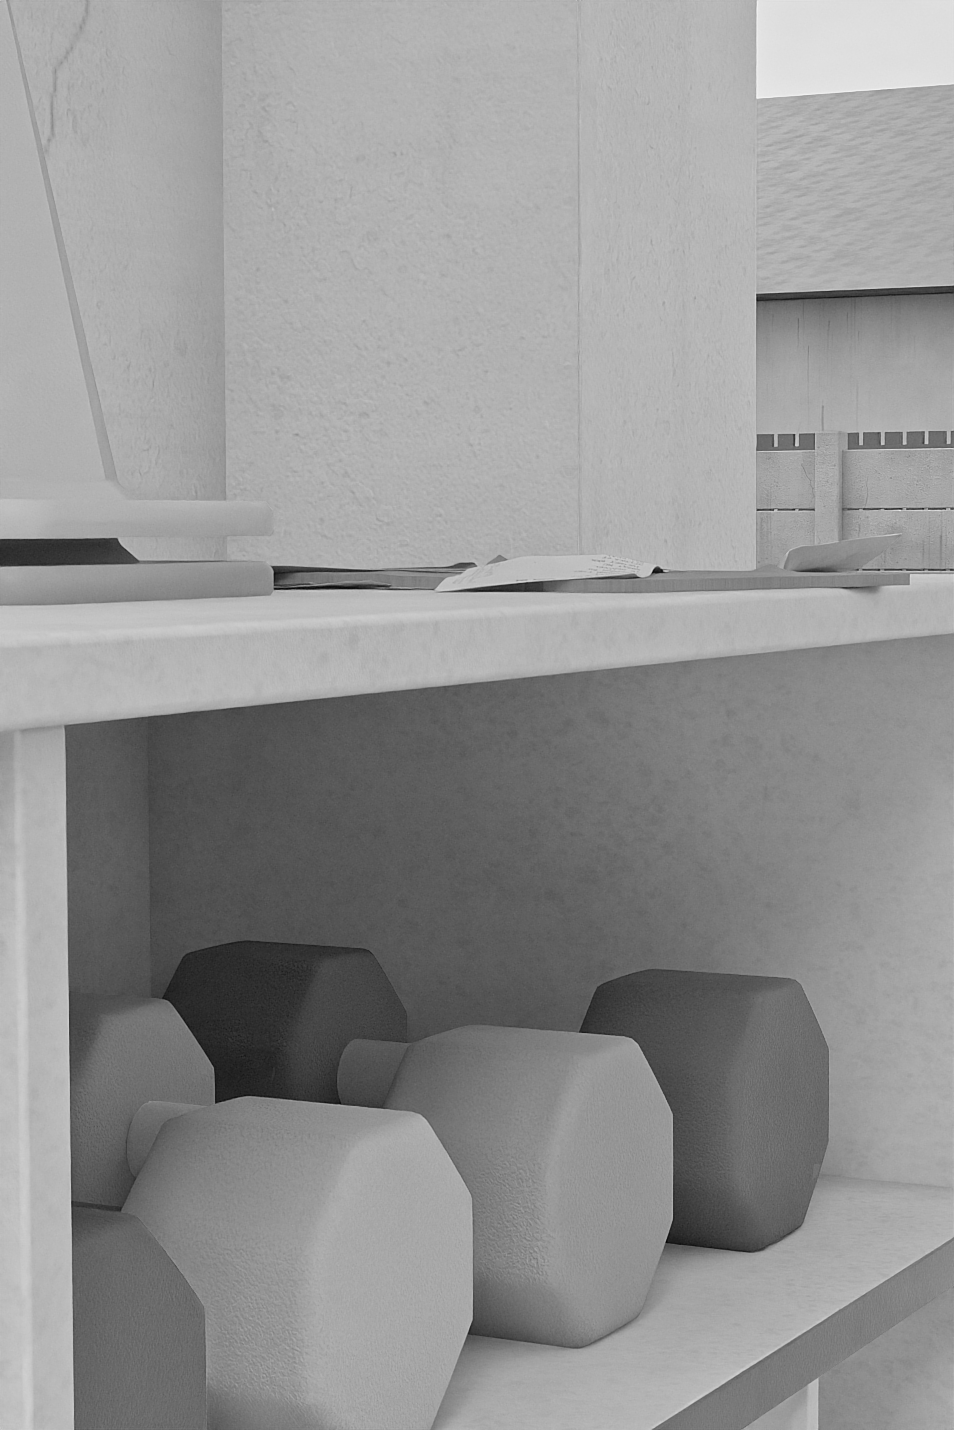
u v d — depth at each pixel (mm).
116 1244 790
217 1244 895
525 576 1047
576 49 1461
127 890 1468
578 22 1461
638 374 1529
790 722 1325
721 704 1340
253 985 1273
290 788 1445
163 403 1514
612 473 1505
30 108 937
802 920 1328
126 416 1486
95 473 926
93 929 1444
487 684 1393
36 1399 665
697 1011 1183
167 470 1519
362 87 1517
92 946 1444
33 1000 660
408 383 1514
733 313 1634
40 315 924
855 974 1318
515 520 1491
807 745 1322
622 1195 1064
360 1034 1292
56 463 919
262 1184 904
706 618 953
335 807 1434
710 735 1343
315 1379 884
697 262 1590
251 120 1547
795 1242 1204
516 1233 1024
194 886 1473
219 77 1551
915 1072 1308
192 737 1469
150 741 1480
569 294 1471
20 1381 663
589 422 1480
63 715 651
